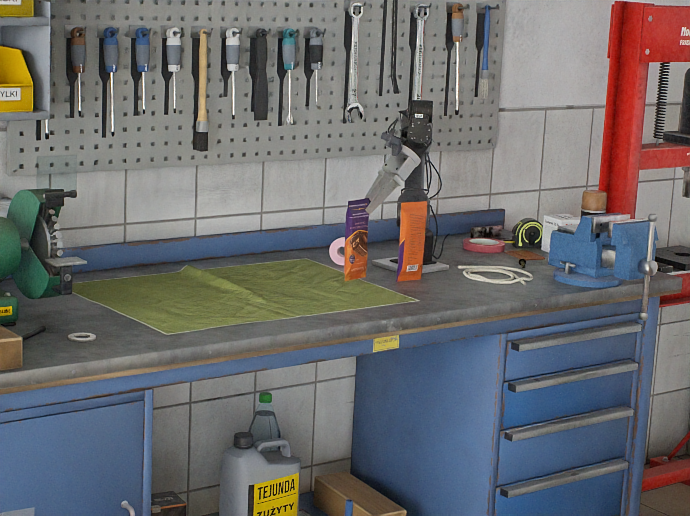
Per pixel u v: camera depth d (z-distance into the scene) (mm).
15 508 2833
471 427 3638
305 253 3871
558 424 3668
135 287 3409
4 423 2784
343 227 3981
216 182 3758
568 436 3734
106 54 3440
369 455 3993
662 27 4063
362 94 3953
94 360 2823
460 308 3369
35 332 2961
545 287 3621
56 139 3447
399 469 3890
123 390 2925
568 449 3744
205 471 3917
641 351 3836
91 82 3472
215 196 3764
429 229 3771
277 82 3783
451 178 4228
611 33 4123
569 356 3677
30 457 2831
